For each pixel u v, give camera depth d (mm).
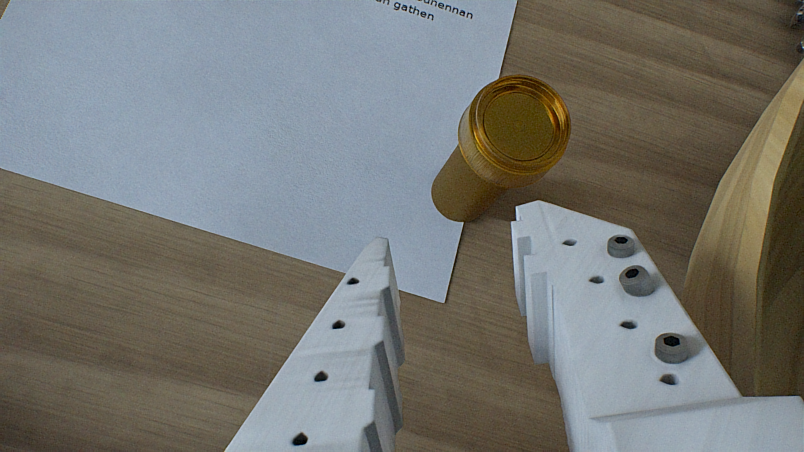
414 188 182
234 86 180
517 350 176
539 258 101
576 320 88
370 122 185
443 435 167
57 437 152
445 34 196
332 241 174
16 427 151
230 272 168
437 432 167
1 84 169
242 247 170
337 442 78
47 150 167
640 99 203
